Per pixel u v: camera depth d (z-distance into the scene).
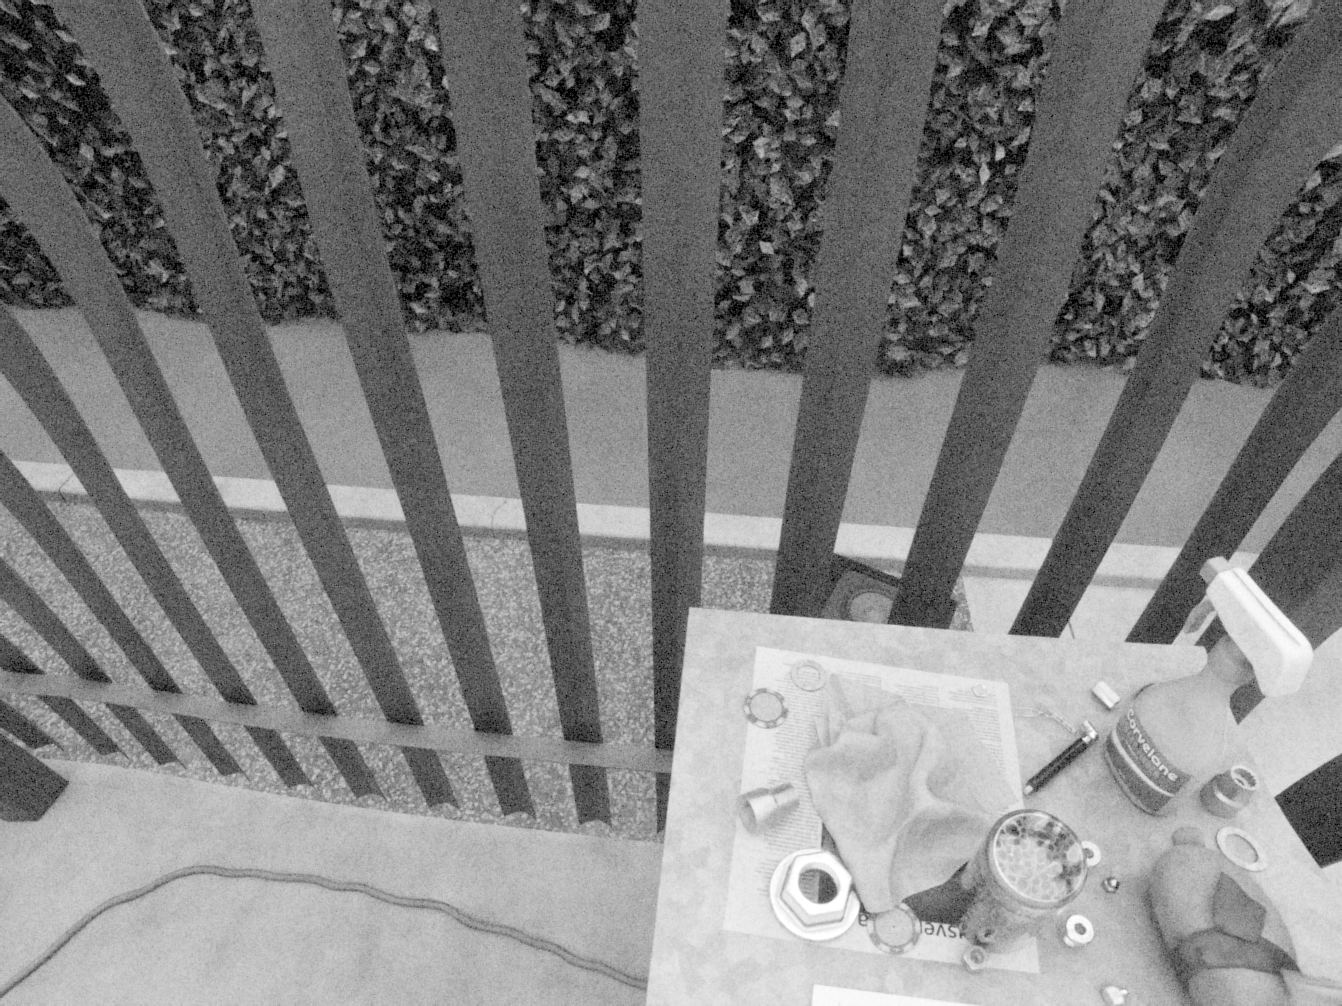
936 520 0.875
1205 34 1.933
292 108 0.623
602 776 1.368
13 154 0.685
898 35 0.551
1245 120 0.548
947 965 0.546
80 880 1.452
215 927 1.388
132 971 1.341
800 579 0.971
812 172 2.247
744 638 0.762
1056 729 0.688
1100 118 0.566
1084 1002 0.525
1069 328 2.673
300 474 0.935
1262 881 0.586
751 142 2.475
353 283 0.742
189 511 0.988
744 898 0.586
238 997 1.305
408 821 1.557
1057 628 0.967
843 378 0.760
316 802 1.582
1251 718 1.708
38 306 3.053
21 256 3.036
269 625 1.165
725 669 0.736
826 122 2.182
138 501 2.196
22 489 1.018
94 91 2.550
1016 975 0.538
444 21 0.566
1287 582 0.734
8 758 1.461
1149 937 0.555
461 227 2.574
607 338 2.853
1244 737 1.673
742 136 2.224
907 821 0.585
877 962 0.550
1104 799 0.637
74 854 1.487
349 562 1.036
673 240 0.681
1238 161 0.576
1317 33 0.525
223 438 2.425
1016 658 0.745
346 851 1.508
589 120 2.480
